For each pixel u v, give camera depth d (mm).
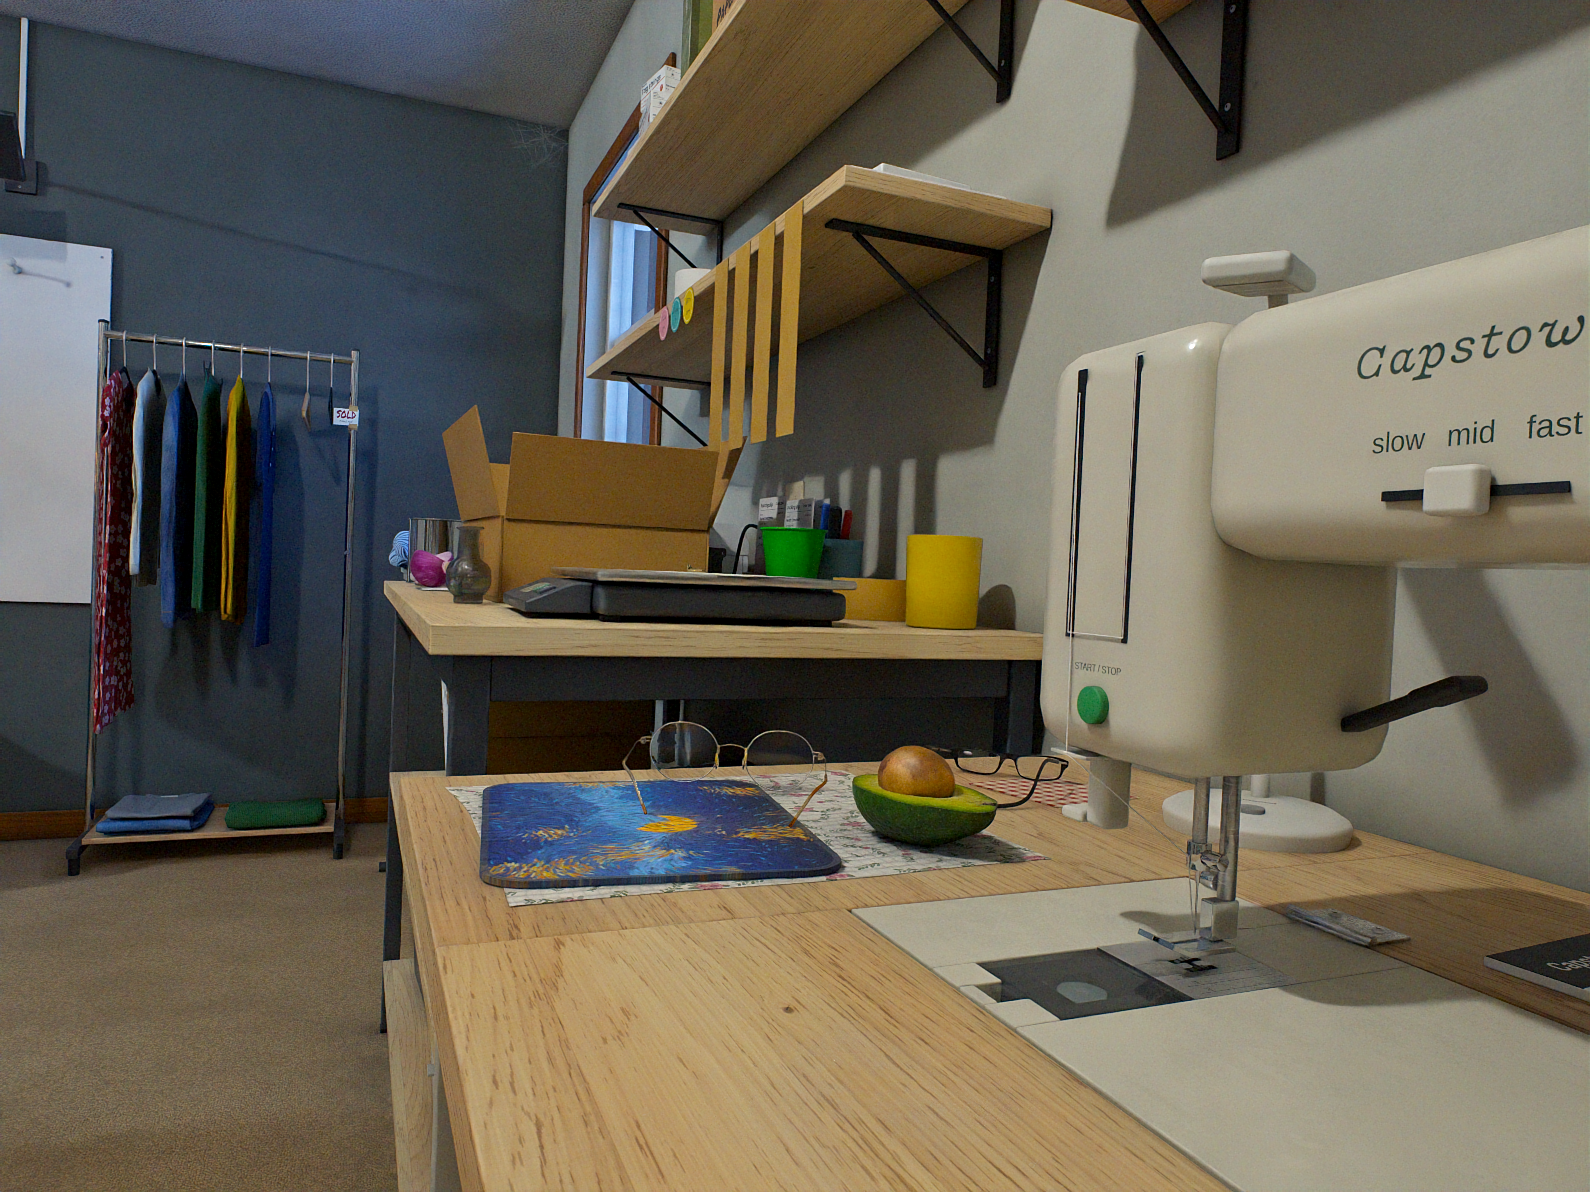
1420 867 637
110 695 2920
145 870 2922
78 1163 1536
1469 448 298
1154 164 950
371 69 3320
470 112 3588
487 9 2926
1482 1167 303
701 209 2018
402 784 744
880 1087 334
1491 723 654
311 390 3430
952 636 1000
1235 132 854
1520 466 285
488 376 3644
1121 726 422
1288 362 358
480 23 3004
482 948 438
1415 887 592
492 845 579
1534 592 633
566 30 3023
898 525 1375
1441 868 636
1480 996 433
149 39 3186
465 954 431
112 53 3182
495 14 2951
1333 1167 299
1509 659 645
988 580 1176
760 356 1181
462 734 848
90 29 3140
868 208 1053
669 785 757
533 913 484
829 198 1030
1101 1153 301
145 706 3281
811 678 971
